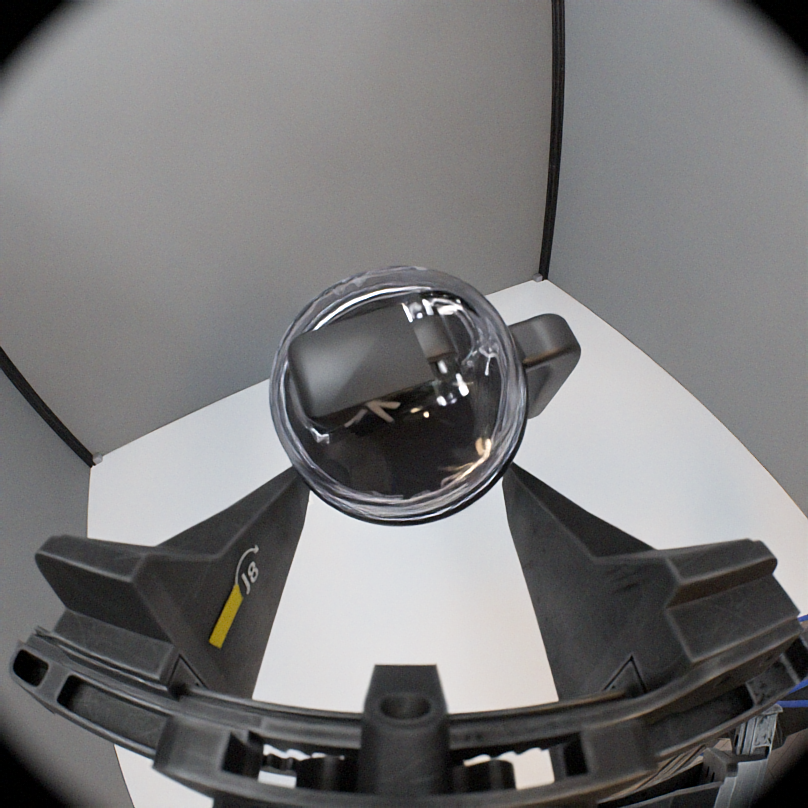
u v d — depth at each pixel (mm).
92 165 373
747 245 434
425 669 51
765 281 429
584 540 76
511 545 528
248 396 778
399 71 493
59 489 536
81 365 560
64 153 333
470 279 883
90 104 309
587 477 586
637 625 53
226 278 619
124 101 337
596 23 427
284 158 526
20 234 360
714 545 51
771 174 333
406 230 723
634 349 773
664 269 623
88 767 236
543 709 50
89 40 237
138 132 382
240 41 359
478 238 812
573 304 893
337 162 571
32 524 419
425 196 688
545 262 926
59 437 593
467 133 625
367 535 560
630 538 75
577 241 810
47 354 505
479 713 51
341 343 78
